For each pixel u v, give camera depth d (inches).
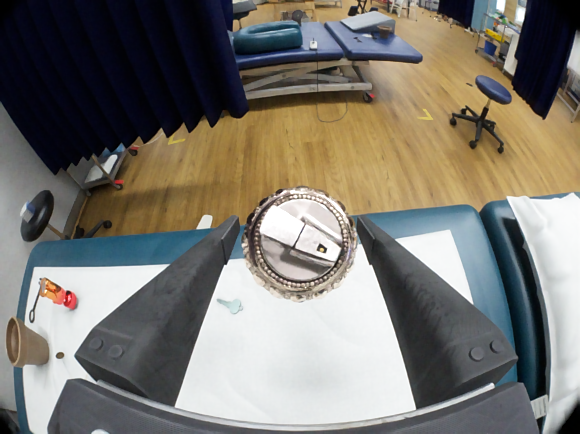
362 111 66.18
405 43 56.40
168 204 55.19
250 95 66.85
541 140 55.35
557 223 8.96
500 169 49.89
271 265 5.14
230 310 12.86
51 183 46.34
